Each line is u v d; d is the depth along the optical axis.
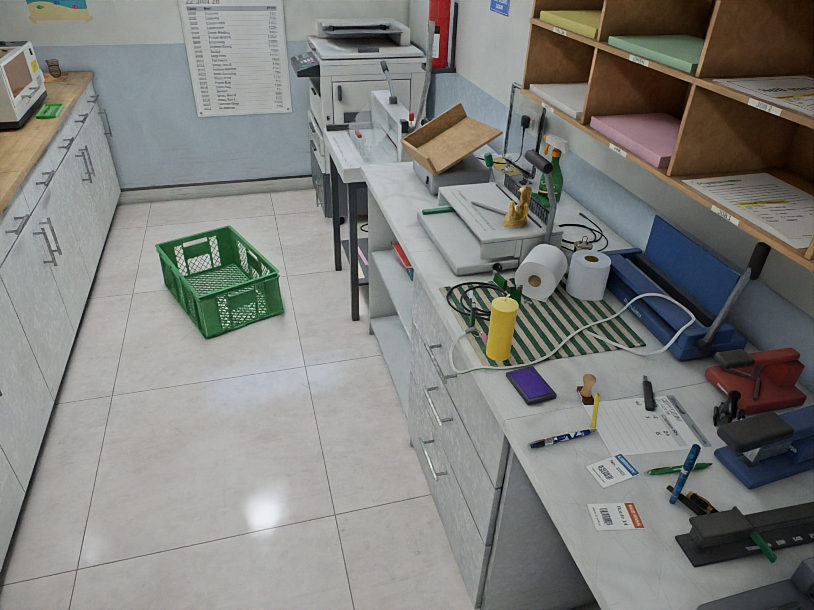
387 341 2.627
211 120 3.827
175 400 2.420
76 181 2.935
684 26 1.421
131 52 3.496
